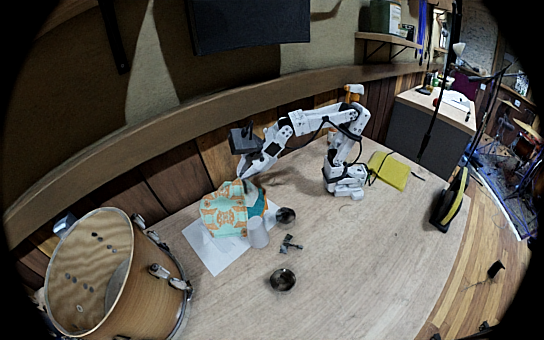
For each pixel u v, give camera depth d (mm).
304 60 504
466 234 968
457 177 337
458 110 860
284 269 330
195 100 376
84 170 255
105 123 282
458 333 471
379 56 723
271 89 441
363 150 636
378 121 1051
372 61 709
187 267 364
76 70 190
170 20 257
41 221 203
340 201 472
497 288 522
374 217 418
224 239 418
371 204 450
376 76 703
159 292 224
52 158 220
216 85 400
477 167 1499
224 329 260
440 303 681
